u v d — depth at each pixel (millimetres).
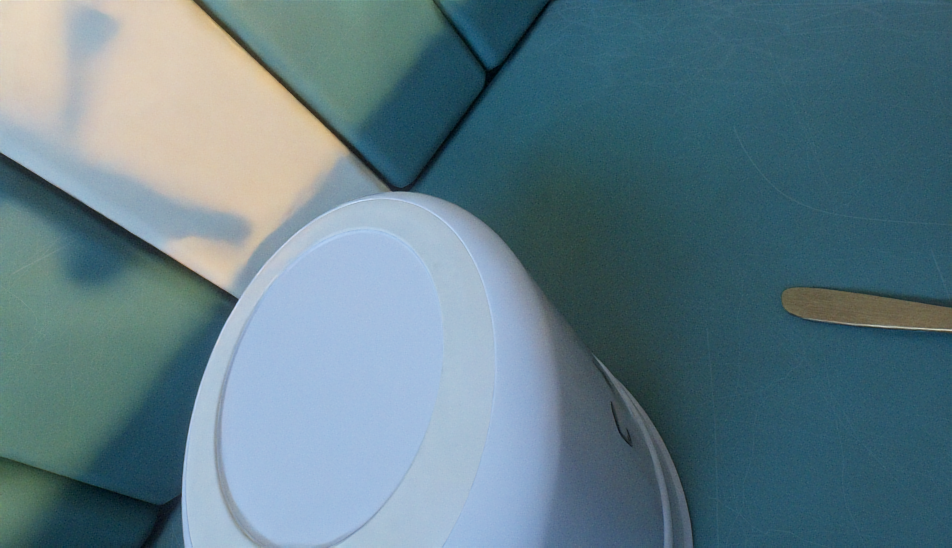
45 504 275
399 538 85
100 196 269
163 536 316
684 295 211
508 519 81
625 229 250
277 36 308
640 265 233
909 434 146
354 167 353
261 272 180
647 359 204
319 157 335
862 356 163
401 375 110
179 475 312
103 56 260
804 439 159
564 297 247
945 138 189
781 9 279
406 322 120
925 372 152
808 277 187
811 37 255
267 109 311
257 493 114
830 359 168
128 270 281
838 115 220
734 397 178
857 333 168
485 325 103
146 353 291
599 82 337
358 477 100
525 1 419
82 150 261
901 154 195
